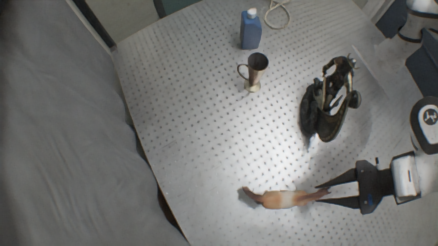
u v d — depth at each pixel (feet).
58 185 0.610
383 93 2.203
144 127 2.043
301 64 2.281
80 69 1.293
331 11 2.597
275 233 1.751
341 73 1.424
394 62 2.062
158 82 2.194
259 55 1.796
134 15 3.220
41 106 0.719
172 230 1.661
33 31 0.726
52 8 1.009
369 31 2.525
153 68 2.249
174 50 2.321
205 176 1.910
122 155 1.493
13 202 0.348
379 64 2.284
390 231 1.687
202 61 2.272
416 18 1.379
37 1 0.813
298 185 1.886
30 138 0.552
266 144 2.004
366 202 1.028
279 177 1.911
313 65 2.282
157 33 2.406
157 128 2.041
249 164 1.947
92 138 1.172
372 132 2.045
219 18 2.474
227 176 1.951
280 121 2.074
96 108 1.365
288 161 1.956
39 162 0.546
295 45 2.362
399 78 2.247
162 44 2.350
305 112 1.939
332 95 1.598
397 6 2.982
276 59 2.292
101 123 1.361
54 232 0.490
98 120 1.321
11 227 0.303
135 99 2.159
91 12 1.652
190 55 2.297
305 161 1.955
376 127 2.064
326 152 1.981
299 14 2.535
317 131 1.845
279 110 2.109
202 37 2.376
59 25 1.125
